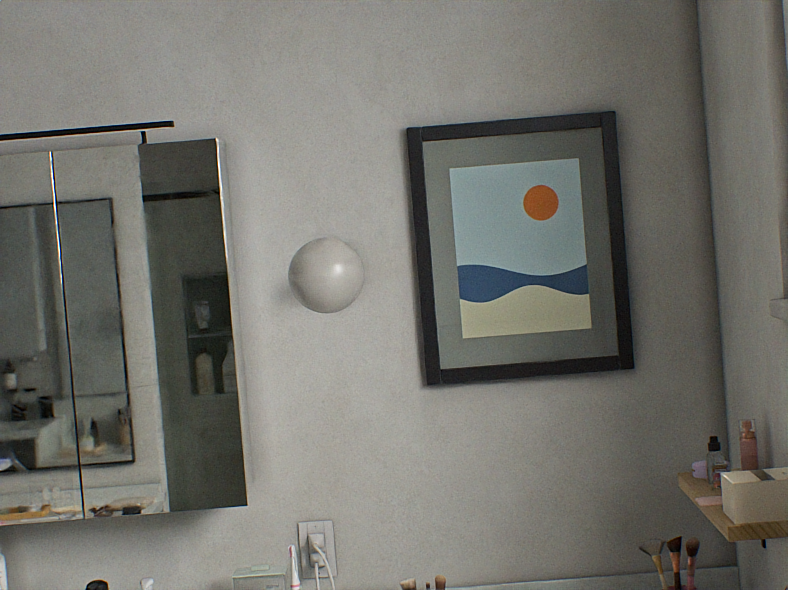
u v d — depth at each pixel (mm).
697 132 3542
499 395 3576
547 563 3591
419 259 3540
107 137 3565
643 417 3572
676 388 3568
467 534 3591
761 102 2938
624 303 3537
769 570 3215
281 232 3568
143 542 3604
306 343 3578
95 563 3608
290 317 3576
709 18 3387
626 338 3540
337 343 3577
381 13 3542
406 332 3573
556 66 3541
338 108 3553
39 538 3607
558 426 3577
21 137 3344
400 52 3546
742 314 3284
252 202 3566
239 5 3547
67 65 3559
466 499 3587
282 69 3552
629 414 3573
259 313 3576
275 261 3571
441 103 3549
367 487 3590
